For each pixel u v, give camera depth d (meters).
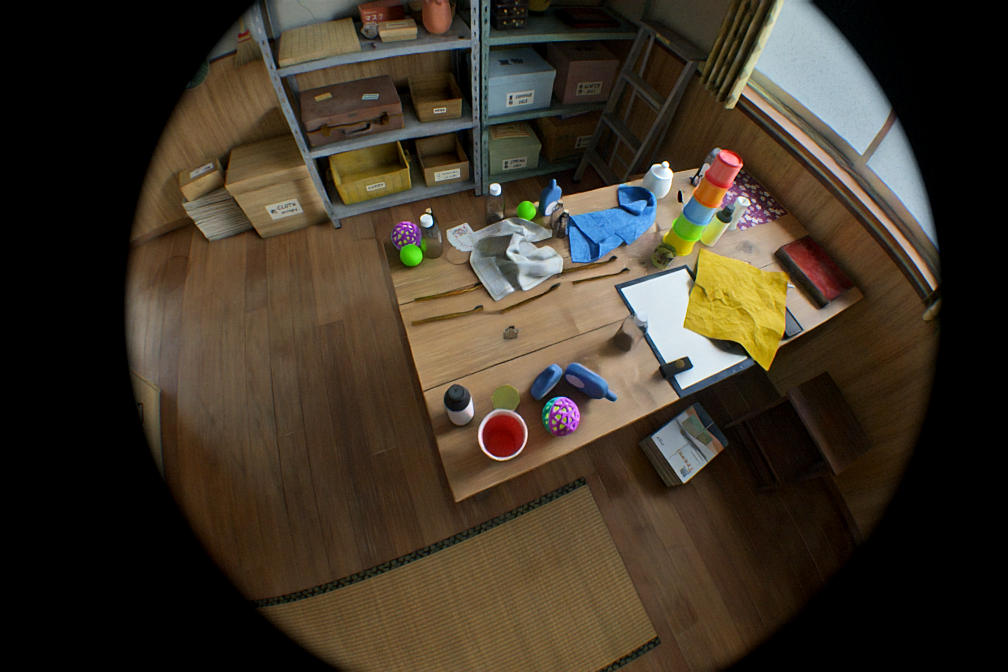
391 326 1.688
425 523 1.275
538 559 1.247
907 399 1.056
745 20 1.162
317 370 1.535
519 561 1.238
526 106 1.877
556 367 0.779
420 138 2.168
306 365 1.541
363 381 1.535
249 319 1.621
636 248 1.132
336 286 1.772
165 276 1.685
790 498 1.435
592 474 1.432
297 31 1.367
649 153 2.021
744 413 1.633
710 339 0.975
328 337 1.623
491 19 1.521
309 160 1.581
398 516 1.276
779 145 1.302
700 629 1.150
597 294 1.021
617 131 1.893
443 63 1.852
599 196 1.246
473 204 2.175
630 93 2.001
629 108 1.981
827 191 1.183
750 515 1.389
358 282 1.798
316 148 1.577
